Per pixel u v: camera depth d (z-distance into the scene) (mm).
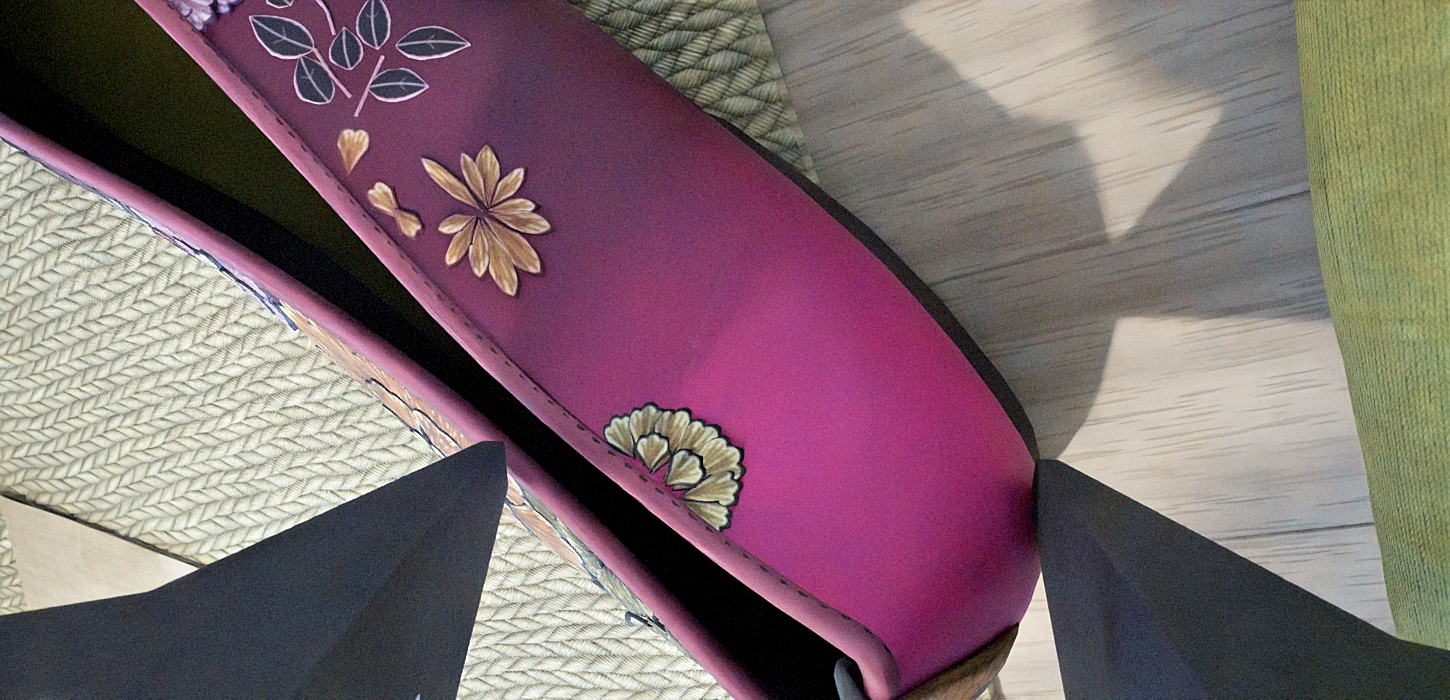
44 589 278
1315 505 135
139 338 230
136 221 218
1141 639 88
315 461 216
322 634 79
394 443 204
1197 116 128
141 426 239
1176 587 91
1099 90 132
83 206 224
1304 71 95
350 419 207
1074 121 134
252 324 212
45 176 227
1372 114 91
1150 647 86
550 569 196
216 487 234
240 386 219
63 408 251
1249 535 140
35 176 228
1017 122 137
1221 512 141
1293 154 124
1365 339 97
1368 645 81
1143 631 87
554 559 194
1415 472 97
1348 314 98
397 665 91
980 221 143
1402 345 94
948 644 110
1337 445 132
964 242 145
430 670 100
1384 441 98
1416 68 88
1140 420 142
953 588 111
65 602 276
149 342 228
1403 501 99
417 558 96
